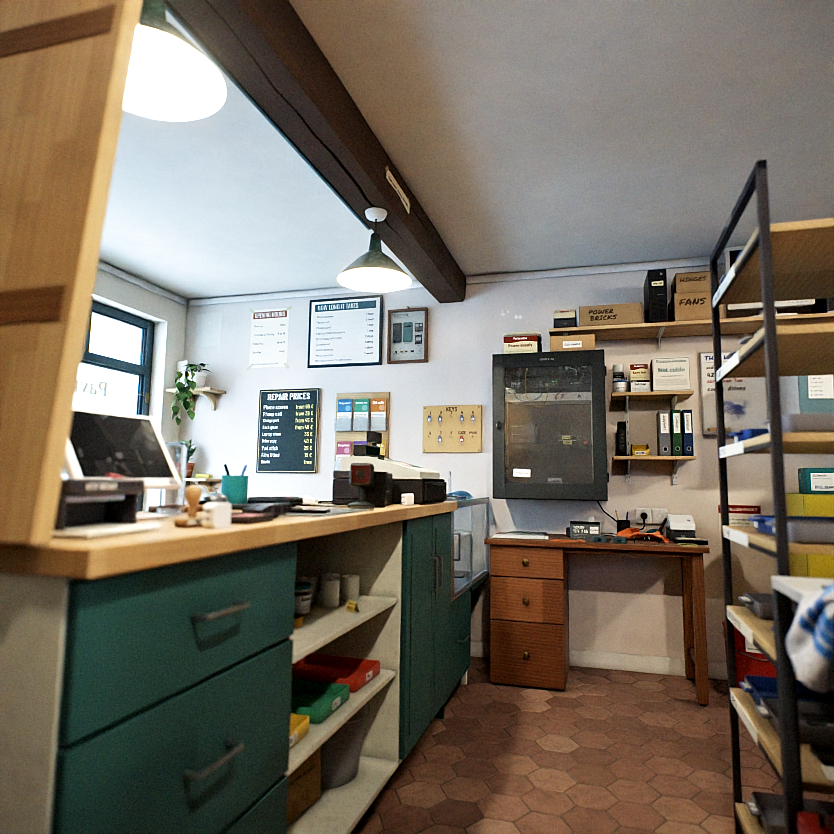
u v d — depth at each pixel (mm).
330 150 2163
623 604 3480
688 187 2742
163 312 4307
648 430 3551
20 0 1004
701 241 3349
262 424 4241
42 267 855
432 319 4001
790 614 1192
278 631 1279
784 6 1700
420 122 2271
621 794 2064
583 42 1848
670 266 3602
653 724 2668
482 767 2246
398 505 2246
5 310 855
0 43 991
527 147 2431
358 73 2002
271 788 1248
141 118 2268
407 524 2141
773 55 1894
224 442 4329
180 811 974
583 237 3315
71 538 896
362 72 1997
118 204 2985
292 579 1341
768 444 1300
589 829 1853
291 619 1333
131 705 878
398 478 2377
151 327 4338
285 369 4261
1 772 790
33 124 927
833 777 1226
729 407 3434
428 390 3952
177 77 1402
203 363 4307
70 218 861
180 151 2494
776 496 1261
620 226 3167
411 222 2792
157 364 4325
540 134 2339
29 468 783
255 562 1199
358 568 2166
